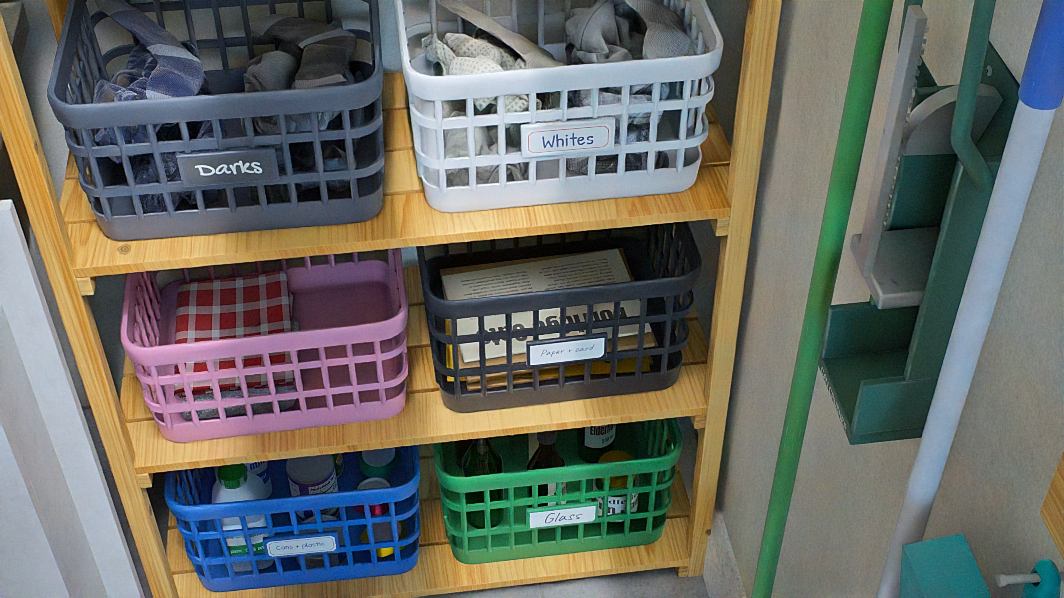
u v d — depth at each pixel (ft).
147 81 5.426
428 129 5.972
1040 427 3.361
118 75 5.647
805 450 5.395
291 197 5.371
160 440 6.271
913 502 3.653
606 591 7.227
